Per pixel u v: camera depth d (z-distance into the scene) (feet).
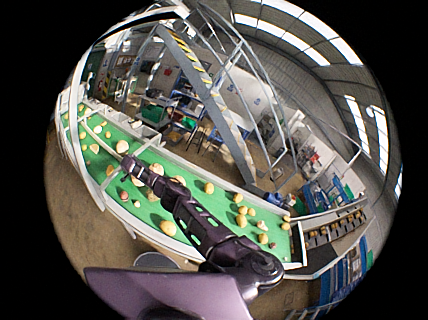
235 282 0.282
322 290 2.111
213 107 5.826
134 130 3.092
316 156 19.469
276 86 19.519
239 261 0.507
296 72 16.177
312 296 2.658
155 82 10.491
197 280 0.246
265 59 16.233
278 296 3.093
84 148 1.570
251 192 8.724
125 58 5.644
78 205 1.942
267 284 0.340
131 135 2.974
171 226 1.896
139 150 2.235
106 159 2.068
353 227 2.925
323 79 14.157
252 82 11.712
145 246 3.190
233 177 8.945
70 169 2.175
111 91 7.644
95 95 5.318
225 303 0.198
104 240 2.159
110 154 2.230
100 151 2.040
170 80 10.388
